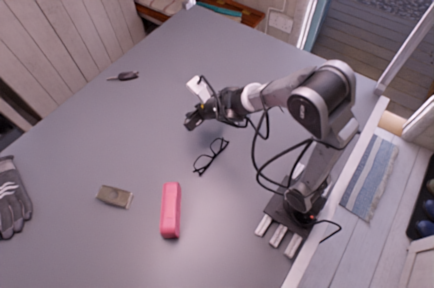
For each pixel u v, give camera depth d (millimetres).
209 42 1099
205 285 655
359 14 2335
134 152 844
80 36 1437
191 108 929
